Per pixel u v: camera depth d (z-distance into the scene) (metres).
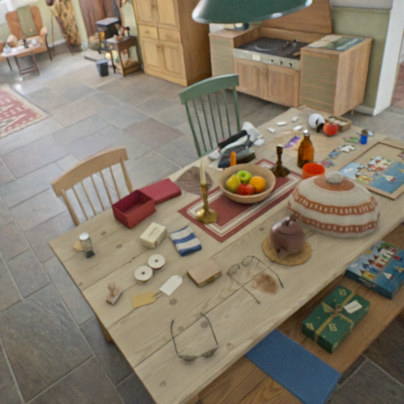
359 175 1.724
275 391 1.340
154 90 5.006
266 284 1.355
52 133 4.510
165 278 1.462
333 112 3.311
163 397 1.105
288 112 2.344
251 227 1.599
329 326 1.431
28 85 6.216
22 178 3.768
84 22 6.845
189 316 1.307
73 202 3.267
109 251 1.641
